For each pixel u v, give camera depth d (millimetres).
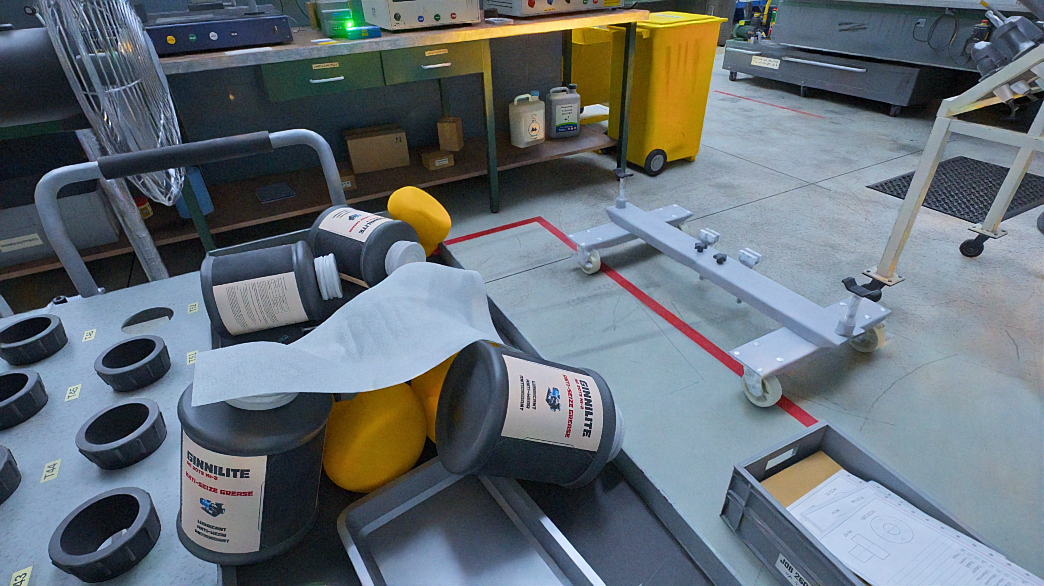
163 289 669
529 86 3311
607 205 2841
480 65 2355
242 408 314
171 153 677
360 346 413
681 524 356
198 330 592
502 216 2775
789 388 1643
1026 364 1693
